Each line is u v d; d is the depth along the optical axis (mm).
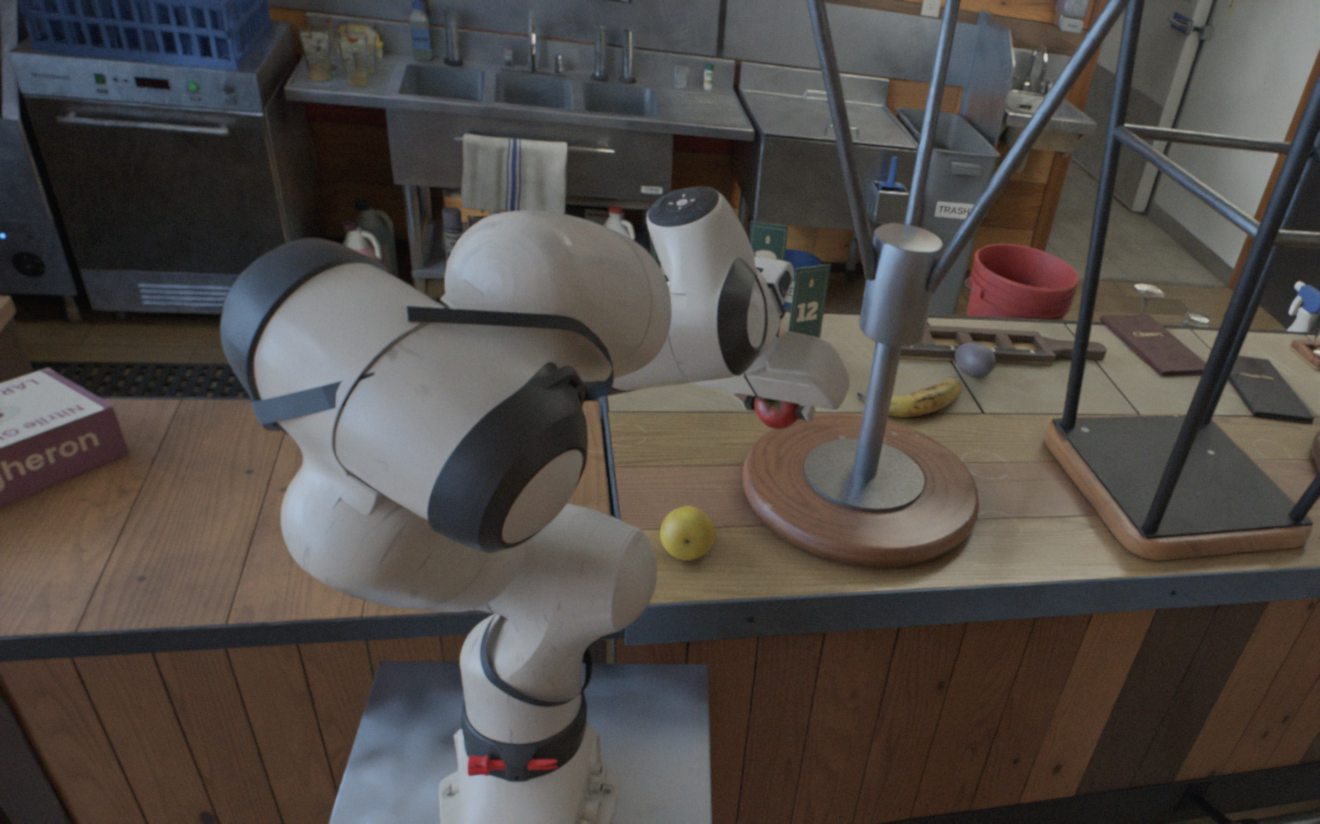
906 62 4083
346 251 578
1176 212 5841
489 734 974
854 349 1793
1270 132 5055
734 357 931
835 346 1788
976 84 4145
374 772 1082
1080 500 1549
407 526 616
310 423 556
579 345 635
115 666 1375
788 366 1085
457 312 572
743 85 3932
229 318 551
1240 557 1511
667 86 3795
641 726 1202
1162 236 5879
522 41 3613
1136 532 1448
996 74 3961
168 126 2864
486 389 559
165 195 3020
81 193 2951
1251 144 1467
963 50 4117
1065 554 1432
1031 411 1738
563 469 582
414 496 561
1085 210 5980
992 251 2208
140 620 1031
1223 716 2225
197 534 1142
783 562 1302
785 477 1390
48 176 2945
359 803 1050
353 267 572
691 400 1562
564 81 3640
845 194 3808
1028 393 1787
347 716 1551
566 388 597
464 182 3328
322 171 3717
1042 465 1607
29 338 3092
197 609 1057
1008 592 1357
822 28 1007
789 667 1724
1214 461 1645
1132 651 1976
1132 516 1471
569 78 3654
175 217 3066
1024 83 4219
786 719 1807
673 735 1200
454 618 1126
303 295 549
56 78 2759
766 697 1755
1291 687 2230
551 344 612
